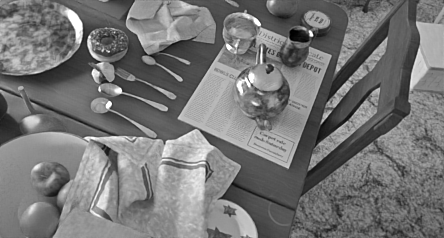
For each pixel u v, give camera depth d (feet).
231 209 2.618
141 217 2.456
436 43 6.771
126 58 3.362
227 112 3.136
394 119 2.397
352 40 7.561
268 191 2.808
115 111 3.043
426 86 6.888
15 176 2.552
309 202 5.521
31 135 2.544
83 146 2.579
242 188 2.820
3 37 3.318
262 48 3.066
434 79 6.744
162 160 2.778
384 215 5.542
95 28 3.520
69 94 3.082
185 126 3.039
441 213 5.665
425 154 6.228
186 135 2.978
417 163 6.112
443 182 5.969
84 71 3.229
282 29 3.803
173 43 3.527
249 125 3.090
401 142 6.307
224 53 3.499
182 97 3.195
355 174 5.868
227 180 2.805
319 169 3.159
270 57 3.538
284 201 2.779
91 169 2.439
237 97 2.926
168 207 2.512
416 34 2.670
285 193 2.815
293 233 5.237
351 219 5.449
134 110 3.068
